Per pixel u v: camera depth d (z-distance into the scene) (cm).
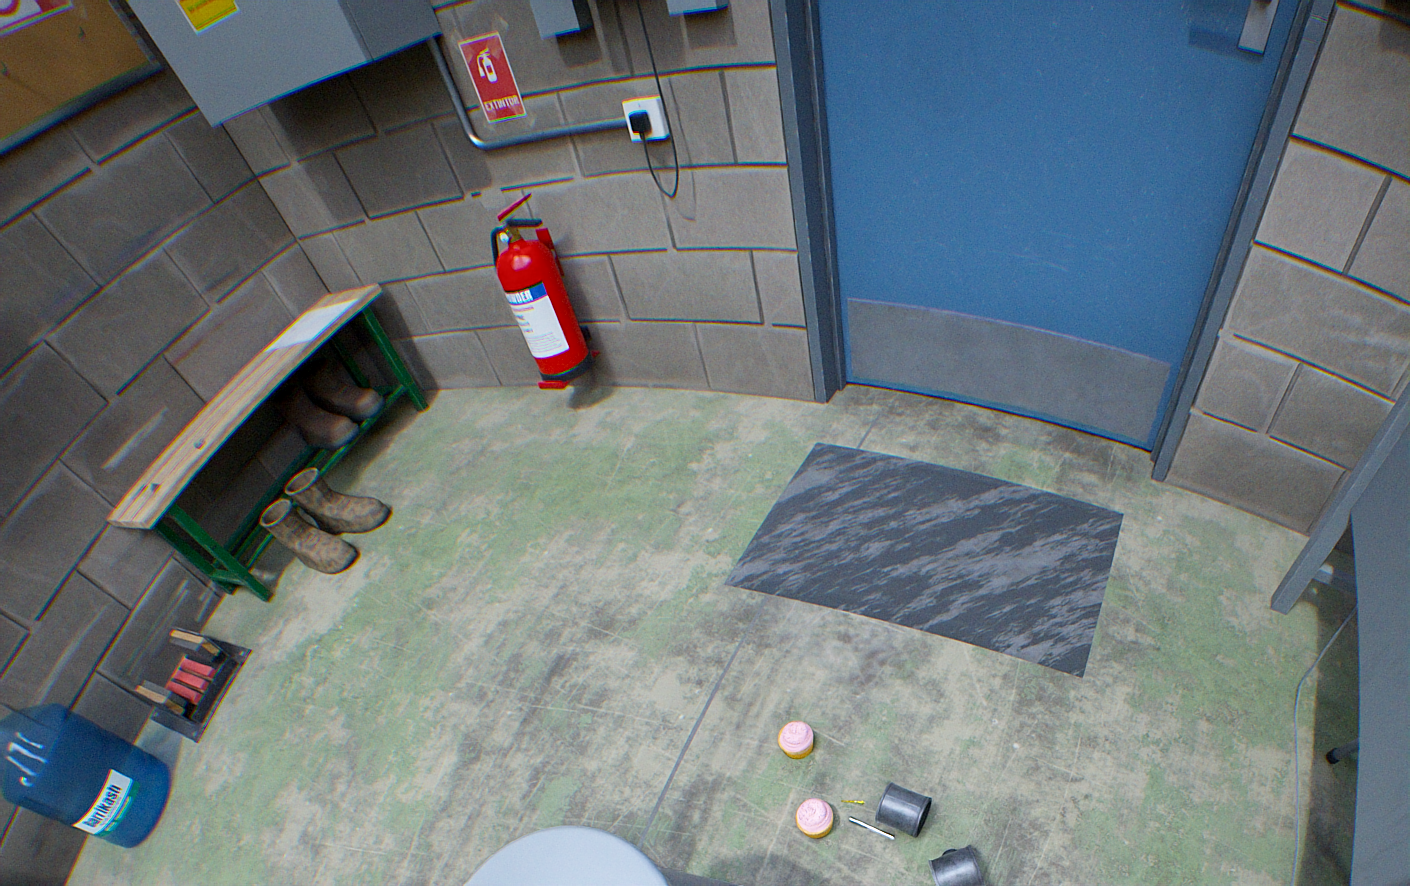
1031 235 99.4
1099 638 124.0
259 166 82.6
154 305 81.5
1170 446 128.3
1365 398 97.2
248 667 127.9
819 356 133.1
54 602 89.3
